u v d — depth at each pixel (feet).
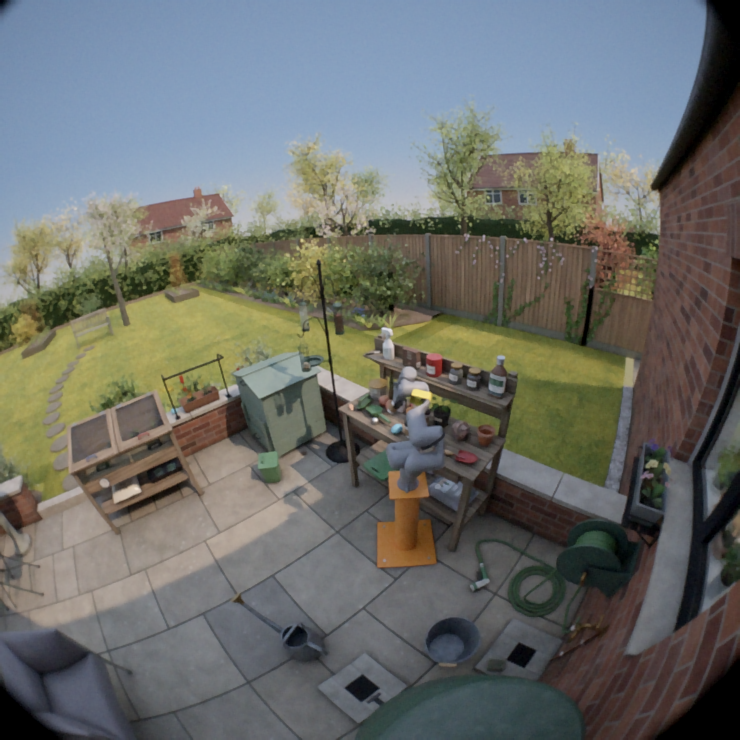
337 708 2.646
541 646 3.078
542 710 0.612
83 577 4.240
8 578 2.454
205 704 2.283
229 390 10.848
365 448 9.753
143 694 1.948
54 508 5.981
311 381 9.694
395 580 5.410
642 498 2.558
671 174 4.614
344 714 2.517
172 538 6.275
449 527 6.570
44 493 6.811
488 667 2.976
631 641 1.050
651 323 8.956
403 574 5.520
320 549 6.310
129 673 2.310
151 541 6.042
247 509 7.494
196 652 3.435
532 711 0.636
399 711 1.020
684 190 3.737
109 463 6.382
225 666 3.279
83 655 1.630
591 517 4.589
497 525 6.333
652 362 7.316
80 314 40.289
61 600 3.214
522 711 0.667
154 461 6.769
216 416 10.155
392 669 3.427
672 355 4.807
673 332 5.042
